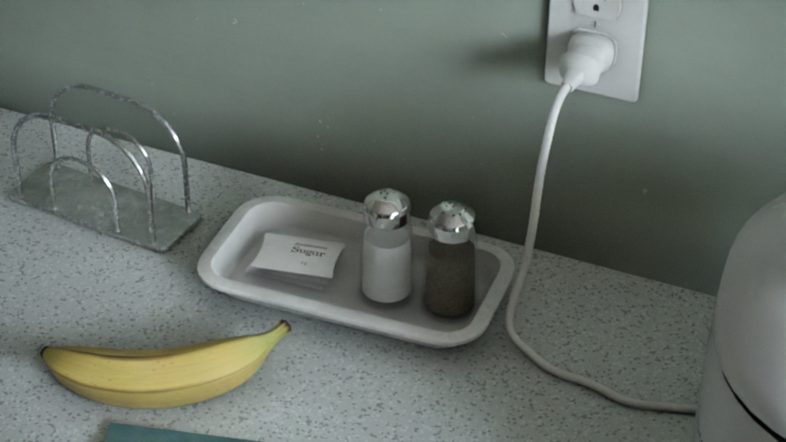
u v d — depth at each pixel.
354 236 1.296
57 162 1.299
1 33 1.445
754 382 0.886
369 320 1.197
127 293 1.255
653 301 1.251
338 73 1.320
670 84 1.204
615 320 1.233
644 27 1.183
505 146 1.293
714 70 1.184
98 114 1.450
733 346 0.905
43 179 1.364
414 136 1.324
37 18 1.418
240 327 1.224
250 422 1.145
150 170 1.324
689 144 1.225
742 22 1.155
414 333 1.186
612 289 1.262
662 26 1.181
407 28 1.270
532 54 1.238
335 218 1.297
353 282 1.262
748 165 1.214
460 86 1.280
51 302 1.246
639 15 1.178
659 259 1.292
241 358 1.150
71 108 1.460
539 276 1.274
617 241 1.299
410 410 1.155
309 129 1.363
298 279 1.258
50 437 1.132
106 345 1.208
